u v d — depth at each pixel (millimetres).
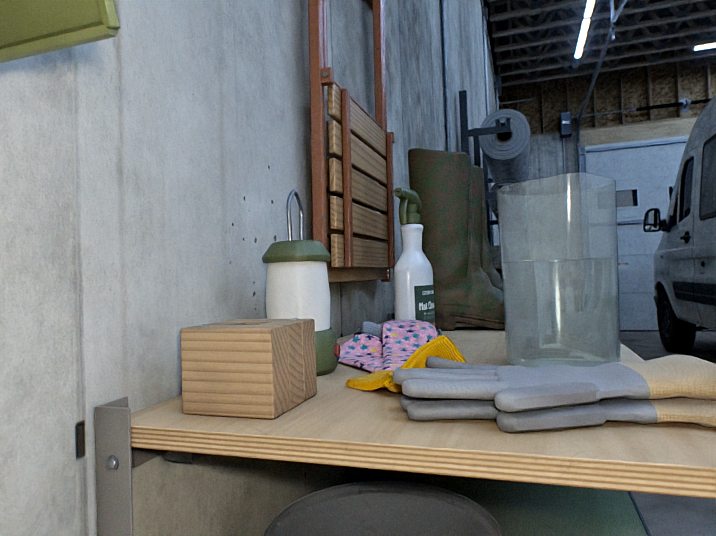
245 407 419
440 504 618
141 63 493
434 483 882
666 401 371
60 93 404
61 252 399
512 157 2976
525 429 351
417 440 348
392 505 643
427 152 1013
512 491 839
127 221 467
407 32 1710
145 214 489
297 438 364
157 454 474
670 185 7916
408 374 409
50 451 383
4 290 354
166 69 528
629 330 8087
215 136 607
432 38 2216
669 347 5967
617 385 369
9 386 355
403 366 470
